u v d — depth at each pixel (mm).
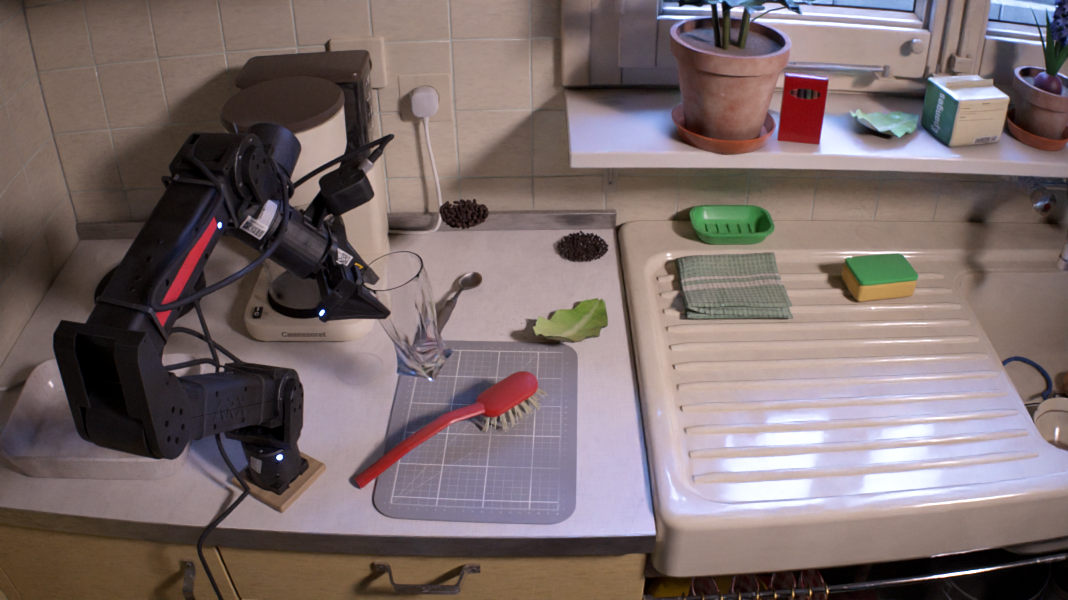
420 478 990
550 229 1401
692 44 1086
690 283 1261
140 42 1218
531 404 1086
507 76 1266
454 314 1235
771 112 1209
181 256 668
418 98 1257
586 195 1381
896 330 1190
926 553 968
